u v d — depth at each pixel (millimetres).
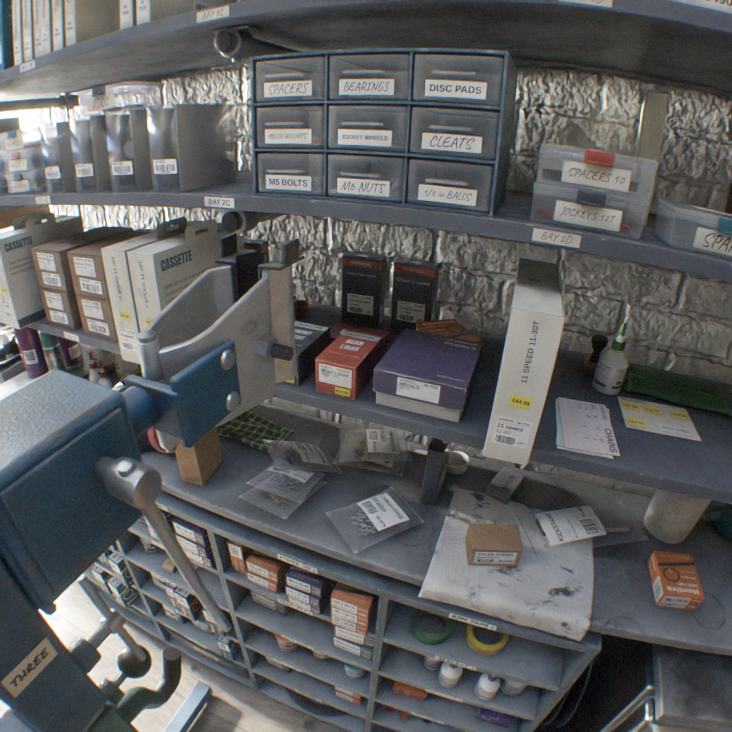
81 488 203
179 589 1141
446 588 706
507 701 857
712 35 314
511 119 509
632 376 732
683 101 573
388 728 1192
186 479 900
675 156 615
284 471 867
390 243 870
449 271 852
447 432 600
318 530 813
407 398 618
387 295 922
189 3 550
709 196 618
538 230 449
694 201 632
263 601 1060
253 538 866
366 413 636
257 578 937
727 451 551
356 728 1191
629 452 555
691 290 693
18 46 585
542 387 483
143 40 521
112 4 582
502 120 421
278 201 544
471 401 659
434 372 614
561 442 571
